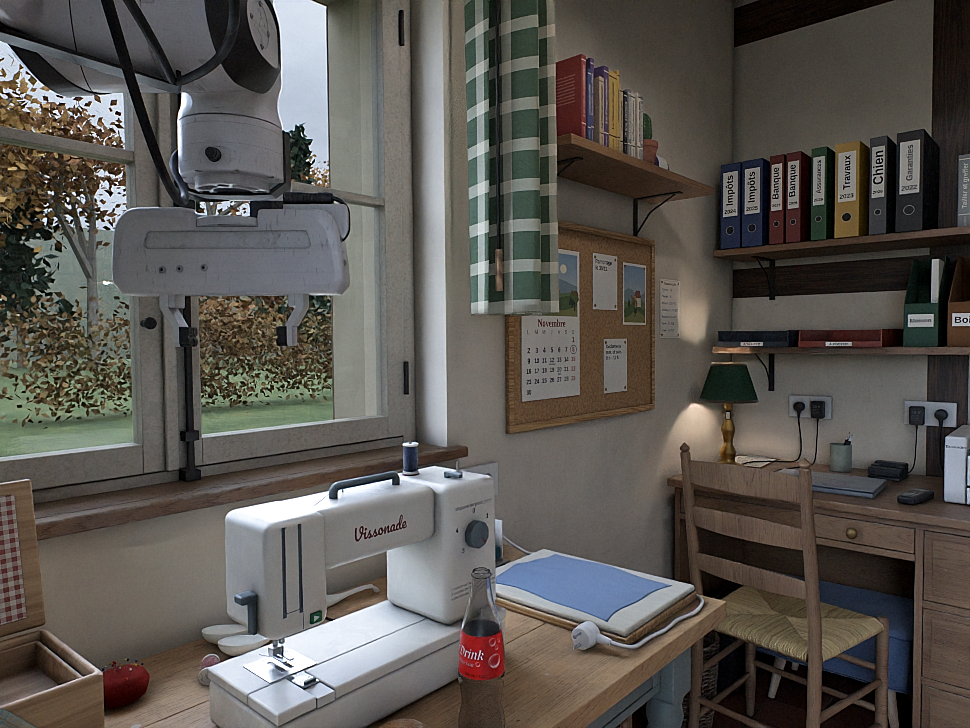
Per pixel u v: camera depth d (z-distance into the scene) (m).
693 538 1.953
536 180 1.510
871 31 2.489
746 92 2.799
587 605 1.193
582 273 2.012
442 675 0.960
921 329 2.179
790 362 2.720
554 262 1.566
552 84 1.555
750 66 2.784
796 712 2.272
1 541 0.872
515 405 1.791
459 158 1.631
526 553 1.559
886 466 2.393
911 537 1.927
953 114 2.332
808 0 2.627
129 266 0.590
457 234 1.631
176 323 0.602
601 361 2.099
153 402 1.209
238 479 1.256
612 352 2.142
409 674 0.913
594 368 2.070
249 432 1.348
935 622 1.894
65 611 1.022
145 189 1.192
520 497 1.831
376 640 0.953
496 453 1.754
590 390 2.056
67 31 0.473
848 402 2.583
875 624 1.915
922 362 2.419
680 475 2.447
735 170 2.531
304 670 0.870
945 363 2.372
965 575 1.843
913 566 2.440
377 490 0.961
